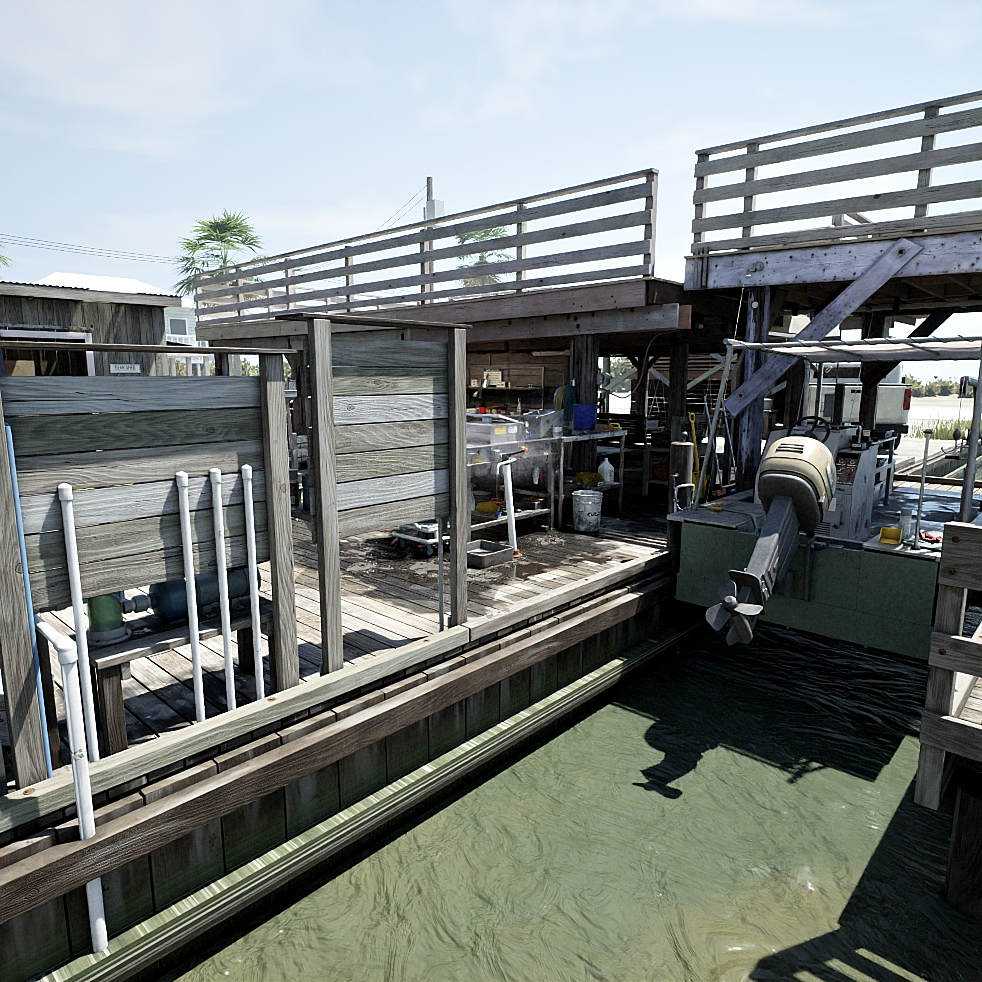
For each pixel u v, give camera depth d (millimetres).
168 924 2620
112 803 2542
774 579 4285
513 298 8072
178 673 3523
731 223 6787
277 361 2969
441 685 3592
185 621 3097
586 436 6946
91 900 2441
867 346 5066
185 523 2778
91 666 2956
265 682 3436
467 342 9072
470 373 12246
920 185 5716
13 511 2316
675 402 9599
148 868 2628
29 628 2414
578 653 4693
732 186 6735
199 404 2803
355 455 3363
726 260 6859
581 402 7937
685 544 5241
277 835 3047
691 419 8414
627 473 10644
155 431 2687
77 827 2420
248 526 2990
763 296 6758
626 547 6094
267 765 2863
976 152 5407
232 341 13338
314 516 3232
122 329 10176
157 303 10204
